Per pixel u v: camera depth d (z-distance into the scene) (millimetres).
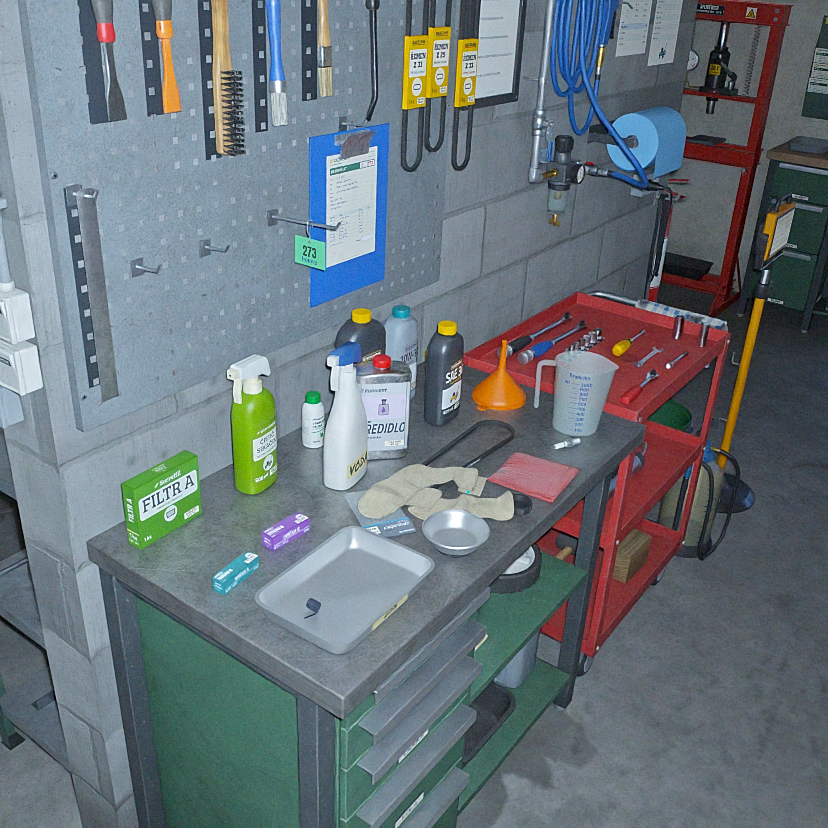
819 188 4513
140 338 1427
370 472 1709
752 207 5176
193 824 1744
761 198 5127
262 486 1623
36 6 1119
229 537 1502
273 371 1761
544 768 2161
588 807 2067
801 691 2428
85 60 1198
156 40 1279
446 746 1558
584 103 2492
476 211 2193
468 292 2279
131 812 1813
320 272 1704
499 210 2280
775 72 4538
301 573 1398
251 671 1405
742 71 4945
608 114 2630
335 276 1745
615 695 2390
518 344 2349
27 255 1243
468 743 2042
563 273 2715
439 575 1437
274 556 1462
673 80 2959
